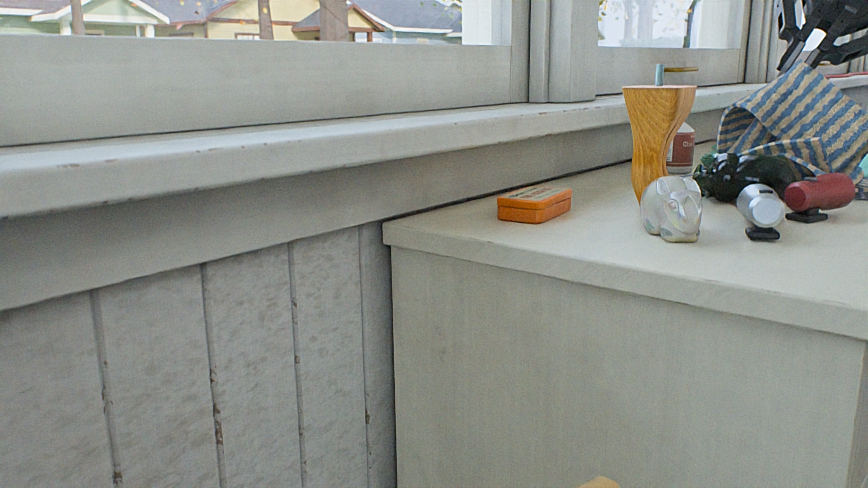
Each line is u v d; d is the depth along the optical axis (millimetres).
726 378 503
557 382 597
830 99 740
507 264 591
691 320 511
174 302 527
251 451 603
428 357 688
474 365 652
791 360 473
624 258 540
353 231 658
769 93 761
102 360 493
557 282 578
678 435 535
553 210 676
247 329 582
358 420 701
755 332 484
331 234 638
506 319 618
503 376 633
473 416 665
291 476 643
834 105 738
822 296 448
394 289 700
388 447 743
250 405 595
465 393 666
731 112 805
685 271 505
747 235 586
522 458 637
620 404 562
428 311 676
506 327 620
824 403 465
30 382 457
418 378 703
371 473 729
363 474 718
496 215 700
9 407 449
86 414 488
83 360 481
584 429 588
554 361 594
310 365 641
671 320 521
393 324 711
